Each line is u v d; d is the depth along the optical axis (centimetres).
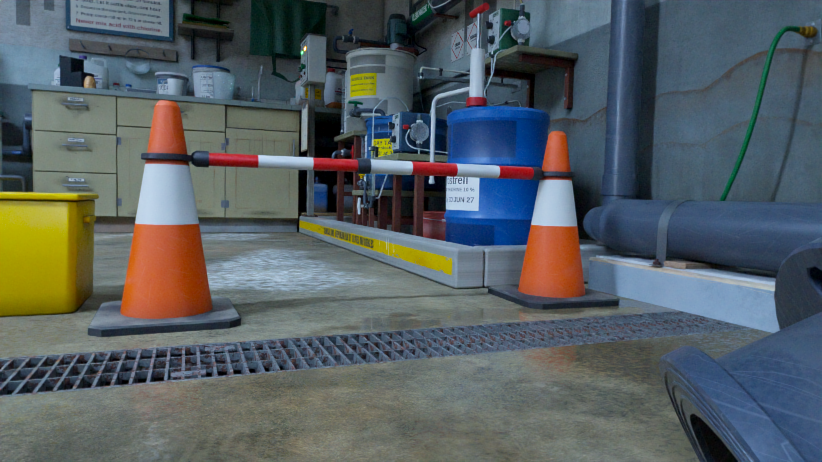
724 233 132.2
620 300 151.9
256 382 78.9
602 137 221.2
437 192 299.8
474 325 117.9
